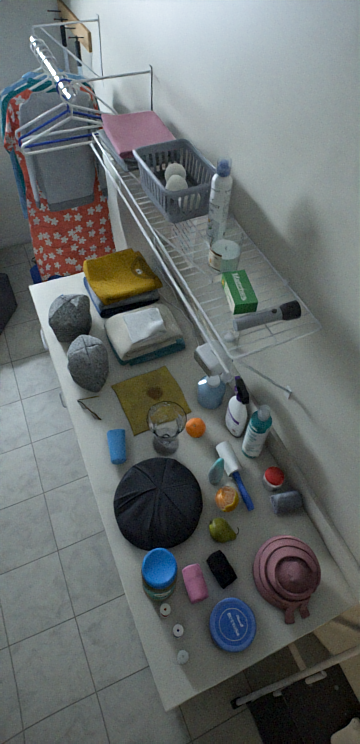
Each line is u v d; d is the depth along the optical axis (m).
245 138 1.133
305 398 1.220
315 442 1.239
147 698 1.790
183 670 1.116
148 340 1.657
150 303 1.913
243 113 1.109
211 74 1.194
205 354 1.405
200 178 1.328
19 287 3.230
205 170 1.293
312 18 0.805
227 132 1.206
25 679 1.809
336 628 1.449
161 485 1.351
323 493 1.281
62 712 1.748
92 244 2.512
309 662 1.767
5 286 2.861
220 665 1.126
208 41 1.158
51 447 2.462
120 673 1.840
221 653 1.143
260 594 1.234
